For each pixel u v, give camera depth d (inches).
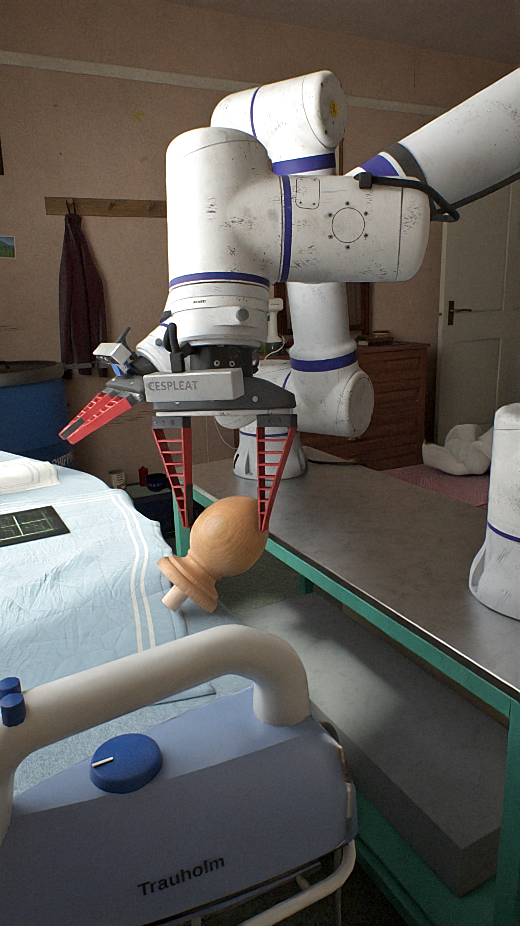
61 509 38.45
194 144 22.28
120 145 118.56
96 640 23.65
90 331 118.24
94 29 112.27
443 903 39.38
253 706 15.98
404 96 144.47
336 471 63.51
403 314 158.23
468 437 79.75
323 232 22.70
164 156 122.72
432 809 41.56
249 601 96.43
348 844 15.48
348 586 39.61
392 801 44.52
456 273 152.70
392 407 138.69
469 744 47.29
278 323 138.72
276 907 13.97
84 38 111.86
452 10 124.72
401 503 53.48
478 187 28.99
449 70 148.52
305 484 59.63
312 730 15.20
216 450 142.31
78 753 17.88
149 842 13.25
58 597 27.13
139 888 13.16
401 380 138.56
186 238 22.68
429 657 33.77
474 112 27.60
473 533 46.52
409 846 43.45
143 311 127.57
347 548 44.63
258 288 23.25
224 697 16.67
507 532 34.66
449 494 70.52
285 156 48.56
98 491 41.61
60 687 12.99
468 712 50.82
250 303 23.00
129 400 38.36
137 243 124.02
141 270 125.55
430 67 145.95
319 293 52.43
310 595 71.14
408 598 37.19
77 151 115.38
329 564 42.15
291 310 54.82
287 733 15.13
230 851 13.75
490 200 153.02
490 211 153.78
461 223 150.66
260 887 14.19
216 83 123.78
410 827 43.05
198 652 14.07
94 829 13.05
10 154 110.53
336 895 18.77
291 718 15.37
